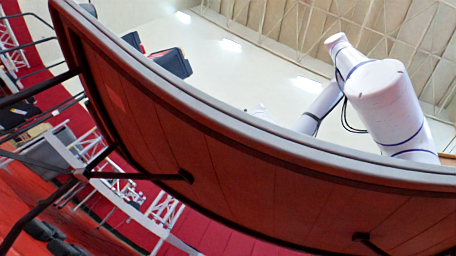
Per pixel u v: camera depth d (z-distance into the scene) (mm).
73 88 2300
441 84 11815
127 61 202
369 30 11188
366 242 393
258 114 624
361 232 411
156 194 2361
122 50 209
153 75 222
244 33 11586
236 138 238
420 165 304
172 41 7593
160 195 1167
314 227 403
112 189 756
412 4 10496
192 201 446
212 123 230
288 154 246
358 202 335
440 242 483
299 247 496
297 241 484
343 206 341
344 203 335
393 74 444
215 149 288
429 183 276
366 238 397
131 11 6085
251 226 460
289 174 301
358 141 7572
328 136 7250
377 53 11744
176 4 9714
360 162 277
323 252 509
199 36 9130
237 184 334
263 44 11397
